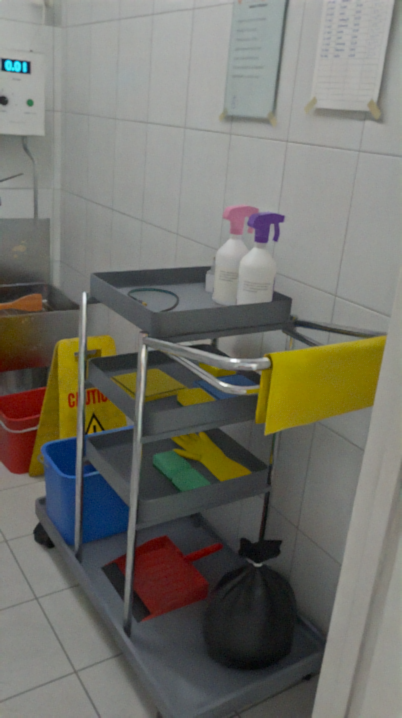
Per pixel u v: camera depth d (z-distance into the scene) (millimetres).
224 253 1563
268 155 1692
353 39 1390
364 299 1471
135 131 2283
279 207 1680
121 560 1914
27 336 2618
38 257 2991
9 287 2954
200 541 2037
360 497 1015
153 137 2182
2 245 2884
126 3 2226
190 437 1921
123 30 2267
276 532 1865
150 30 2114
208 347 1882
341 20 1412
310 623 1706
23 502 2348
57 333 2684
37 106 2646
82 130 2663
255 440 1897
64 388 2193
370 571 999
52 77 2763
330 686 1134
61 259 3042
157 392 1614
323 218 1550
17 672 1655
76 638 1776
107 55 2393
